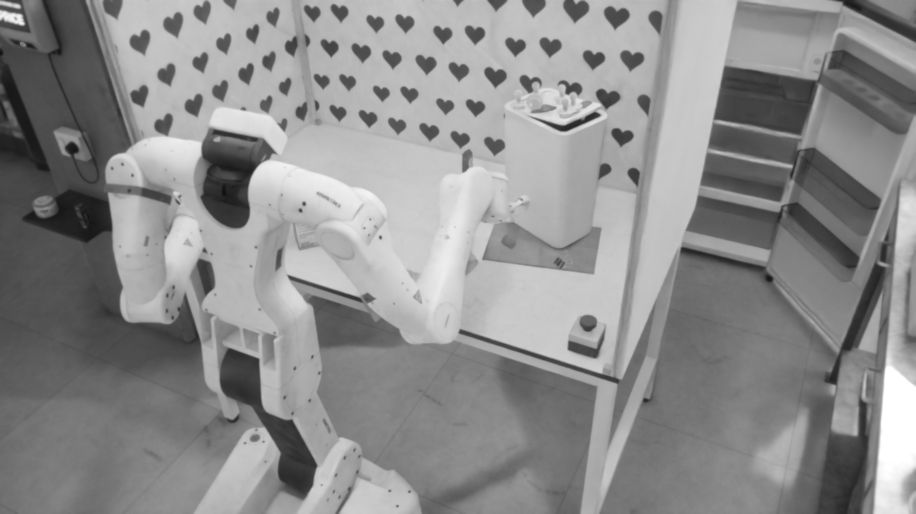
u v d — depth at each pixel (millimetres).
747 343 2889
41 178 3942
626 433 2284
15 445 2565
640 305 1645
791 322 2977
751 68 2848
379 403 2684
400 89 2428
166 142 1424
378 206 1340
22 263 3368
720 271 3236
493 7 2128
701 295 3114
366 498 1933
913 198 2178
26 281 3266
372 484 1966
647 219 1417
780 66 2802
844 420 2383
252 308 1477
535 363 1784
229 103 2260
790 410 2625
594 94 2142
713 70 1766
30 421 2647
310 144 2544
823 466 2439
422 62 2334
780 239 3023
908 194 2195
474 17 2171
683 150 1639
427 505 2351
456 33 2225
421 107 2431
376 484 2007
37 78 2425
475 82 2291
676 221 1865
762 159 3028
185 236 1674
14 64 2439
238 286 1464
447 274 1479
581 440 2539
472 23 2184
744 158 3044
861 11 2434
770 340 2899
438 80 2345
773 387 2710
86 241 2466
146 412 2670
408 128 2503
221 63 2187
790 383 2724
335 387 2748
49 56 2289
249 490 1845
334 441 1885
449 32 2234
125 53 1874
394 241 2101
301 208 1303
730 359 2824
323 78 2542
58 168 2665
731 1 1743
